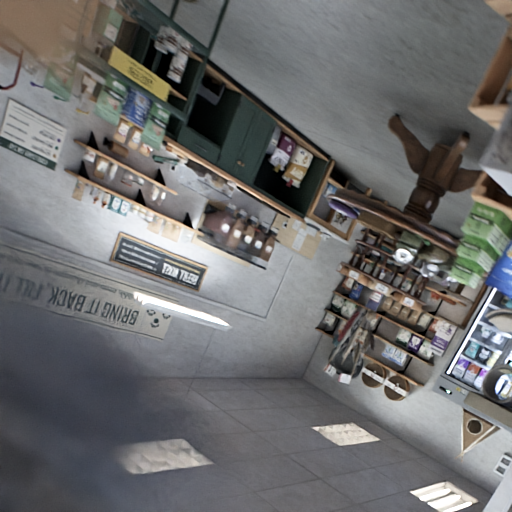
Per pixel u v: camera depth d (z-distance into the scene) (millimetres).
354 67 4804
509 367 6822
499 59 2457
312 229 10188
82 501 73
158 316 8846
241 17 4994
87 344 8273
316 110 6686
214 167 7508
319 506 7652
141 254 8140
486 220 2392
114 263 7952
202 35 6085
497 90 2503
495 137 1822
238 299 9826
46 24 164
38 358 68
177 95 6844
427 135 5593
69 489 72
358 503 8117
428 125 5299
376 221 5120
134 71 3667
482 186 2344
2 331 66
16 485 71
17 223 66
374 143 6842
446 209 8535
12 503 70
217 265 9170
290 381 11731
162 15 3630
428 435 10772
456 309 10524
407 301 5518
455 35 3509
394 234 5210
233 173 7757
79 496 73
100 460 73
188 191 8196
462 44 3572
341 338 5922
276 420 9699
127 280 8212
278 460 8410
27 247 66
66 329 69
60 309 68
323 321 11568
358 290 11213
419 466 10172
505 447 10094
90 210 7384
